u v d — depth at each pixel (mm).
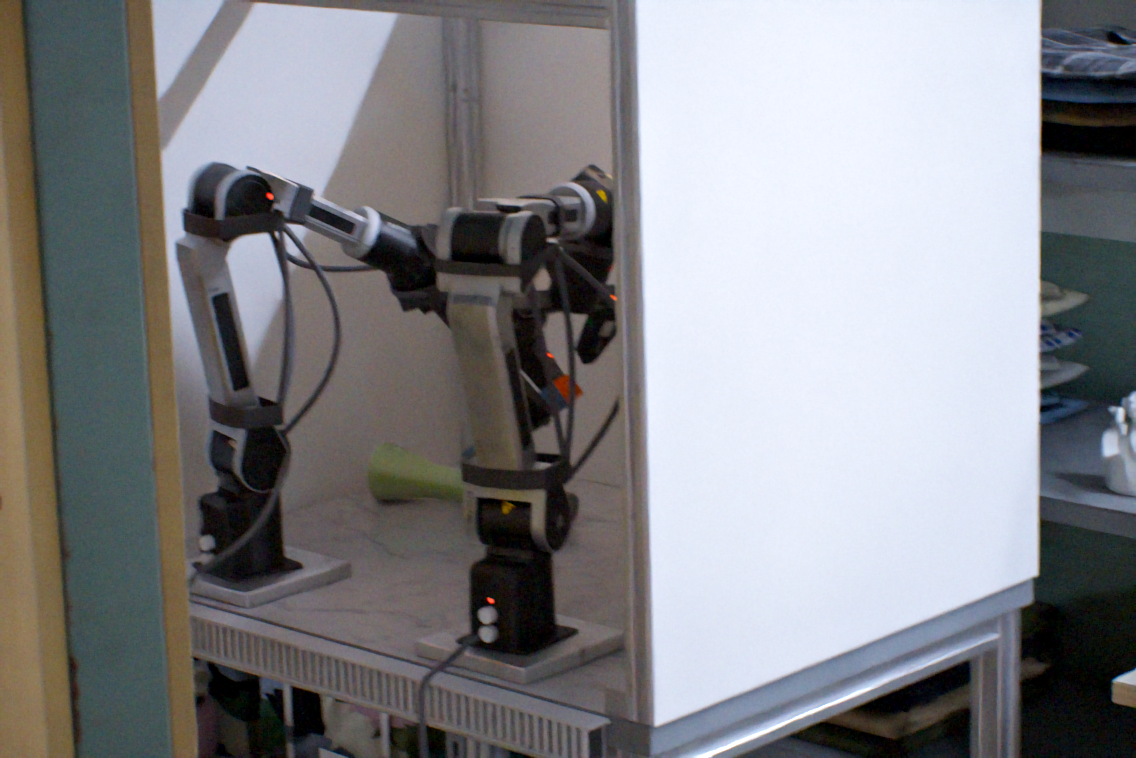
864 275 3059
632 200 2810
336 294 3714
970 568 3259
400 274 3442
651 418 2853
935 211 3131
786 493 3014
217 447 3395
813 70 2958
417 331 3822
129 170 1273
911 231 3106
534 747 2991
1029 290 3271
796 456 3018
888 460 3129
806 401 3018
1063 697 3984
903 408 3136
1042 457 3653
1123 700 3167
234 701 4751
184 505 3583
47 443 1264
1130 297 3888
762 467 2982
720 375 2917
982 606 3296
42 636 1275
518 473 3064
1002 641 3350
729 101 2874
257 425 3340
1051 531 4041
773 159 2932
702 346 2893
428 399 3852
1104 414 3848
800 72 2945
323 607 3322
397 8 2974
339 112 3679
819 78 2967
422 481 3684
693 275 2870
